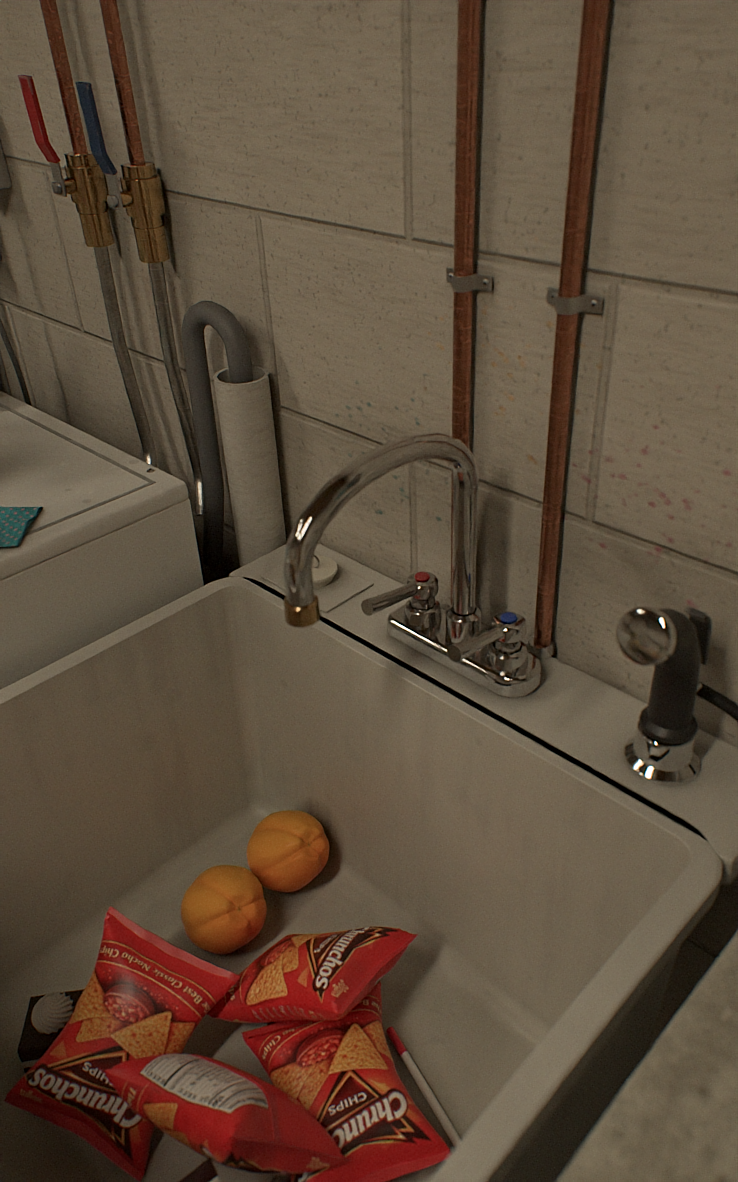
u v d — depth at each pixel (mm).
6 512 926
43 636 925
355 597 980
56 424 1121
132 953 862
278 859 1002
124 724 970
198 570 1038
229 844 1113
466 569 824
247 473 1042
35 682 885
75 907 1000
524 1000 910
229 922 935
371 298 872
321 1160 760
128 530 951
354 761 975
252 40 848
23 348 1445
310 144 848
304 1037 858
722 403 670
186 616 985
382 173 803
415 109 753
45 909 973
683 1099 505
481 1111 854
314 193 869
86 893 1005
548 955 858
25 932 964
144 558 978
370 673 899
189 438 1143
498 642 826
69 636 946
